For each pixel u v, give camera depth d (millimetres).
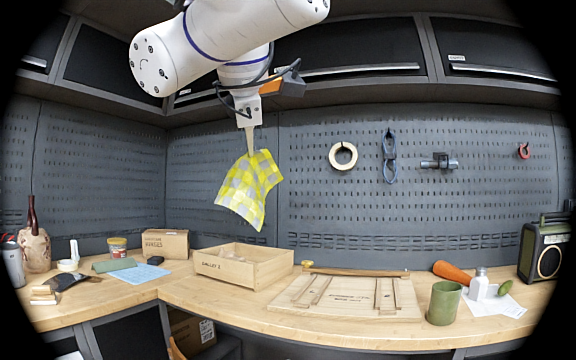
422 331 449
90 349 434
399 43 773
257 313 611
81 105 852
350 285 770
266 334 602
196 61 277
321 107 1080
